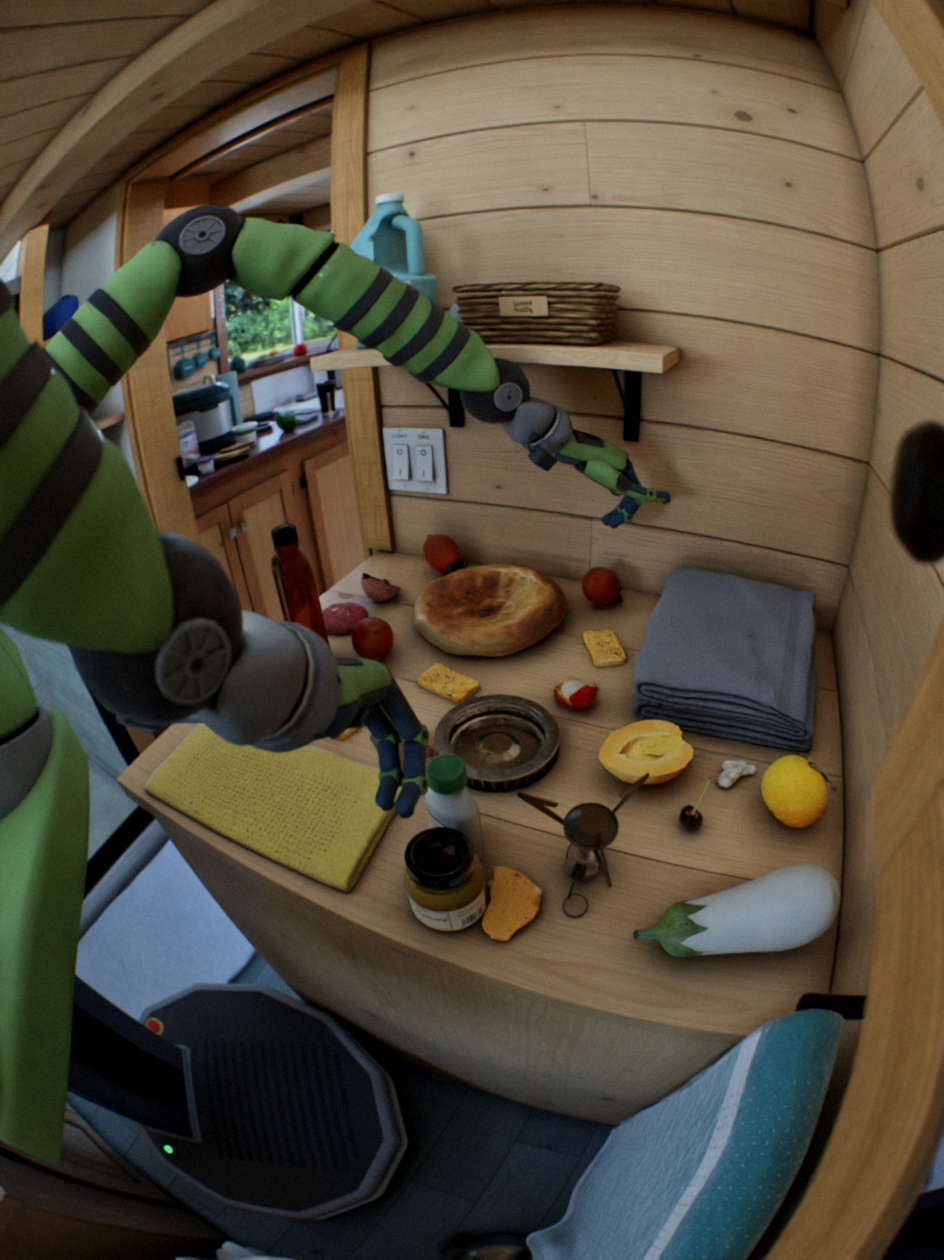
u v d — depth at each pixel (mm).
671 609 715
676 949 390
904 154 217
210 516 1692
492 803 571
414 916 461
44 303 971
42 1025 200
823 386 623
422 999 573
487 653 758
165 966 1140
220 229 338
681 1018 362
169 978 1110
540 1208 652
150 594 159
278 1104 697
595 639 789
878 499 590
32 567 117
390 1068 996
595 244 635
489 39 417
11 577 112
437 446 906
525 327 617
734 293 603
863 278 501
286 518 2055
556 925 450
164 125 535
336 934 539
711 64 350
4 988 188
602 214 602
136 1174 441
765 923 371
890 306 463
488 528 963
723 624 695
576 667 754
